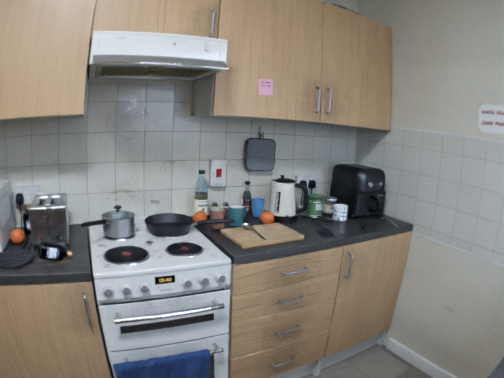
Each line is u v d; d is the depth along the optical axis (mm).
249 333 1459
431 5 1562
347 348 1939
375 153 2164
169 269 1215
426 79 1719
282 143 2037
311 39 1616
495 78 1291
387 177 2081
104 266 1153
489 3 1192
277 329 1533
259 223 1795
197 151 1801
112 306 1132
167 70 1354
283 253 1443
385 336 2078
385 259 1816
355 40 1753
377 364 1870
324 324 1687
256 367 1530
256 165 1938
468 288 1514
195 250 1374
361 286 1761
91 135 1518
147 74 1467
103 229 1448
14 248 1145
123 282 1142
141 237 1499
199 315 1314
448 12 1466
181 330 1288
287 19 1529
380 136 2111
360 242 1677
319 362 1783
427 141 1772
